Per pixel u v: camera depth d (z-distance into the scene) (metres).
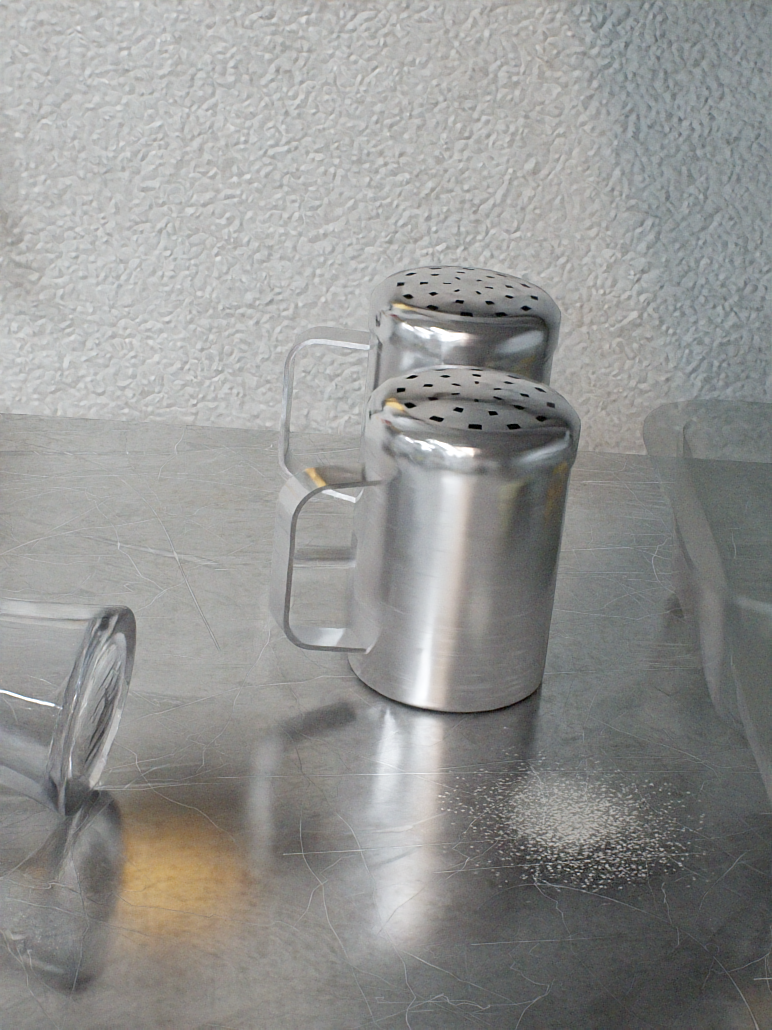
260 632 0.846
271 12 0.992
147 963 0.663
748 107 1.019
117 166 1.018
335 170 1.023
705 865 0.734
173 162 1.018
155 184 1.022
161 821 0.729
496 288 0.888
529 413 0.782
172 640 0.835
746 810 0.766
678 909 0.711
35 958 0.660
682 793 0.772
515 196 1.032
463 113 1.015
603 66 1.009
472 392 0.790
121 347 1.053
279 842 0.724
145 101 1.006
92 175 1.019
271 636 0.844
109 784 0.746
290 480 0.785
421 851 0.727
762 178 1.033
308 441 1.005
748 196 1.037
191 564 0.890
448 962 0.676
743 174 1.032
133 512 0.926
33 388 1.060
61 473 0.953
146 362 1.057
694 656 0.860
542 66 1.008
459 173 1.026
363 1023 0.647
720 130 1.023
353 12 0.994
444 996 0.662
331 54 1.001
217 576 0.883
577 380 1.070
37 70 0.998
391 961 0.674
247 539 0.914
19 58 0.996
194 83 1.004
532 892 0.712
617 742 0.798
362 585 0.807
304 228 1.034
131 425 1.003
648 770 0.783
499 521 0.775
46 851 0.709
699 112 1.019
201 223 1.031
